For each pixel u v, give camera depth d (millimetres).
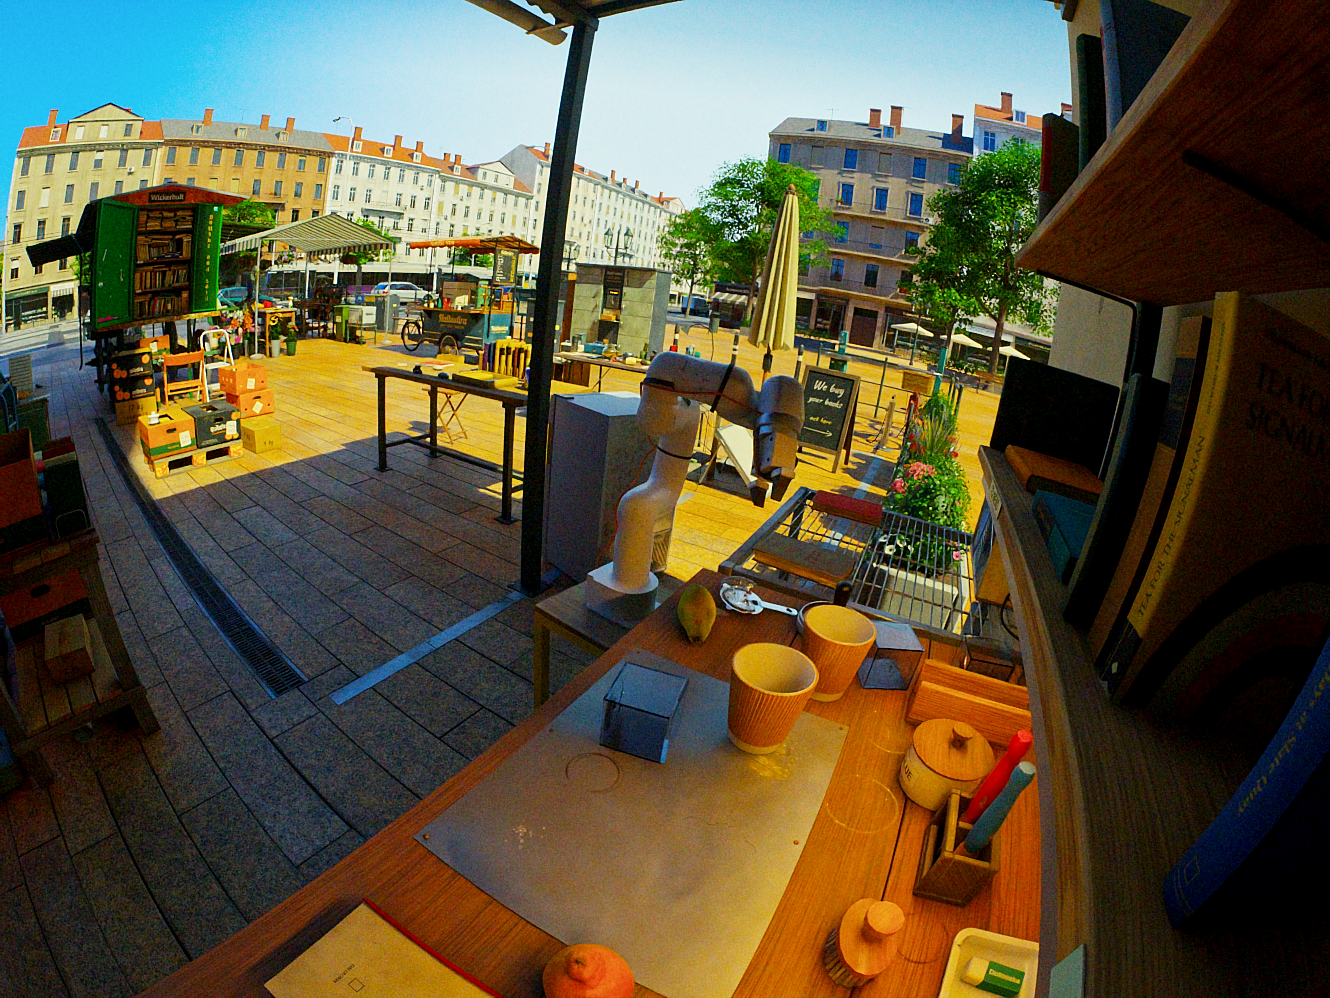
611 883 425
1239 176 148
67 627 1053
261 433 3691
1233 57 73
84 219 3387
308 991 231
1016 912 369
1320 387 108
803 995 317
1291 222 145
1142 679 179
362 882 367
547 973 294
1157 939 73
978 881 375
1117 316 829
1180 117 138
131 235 3559
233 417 3466
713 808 528
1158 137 169
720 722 664
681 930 382
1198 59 90
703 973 340
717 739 634
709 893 424
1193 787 127
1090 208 328
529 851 447
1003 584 979
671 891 423
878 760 610
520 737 597
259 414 4721
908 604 2023
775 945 369
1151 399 212
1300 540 125
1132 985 62
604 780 552
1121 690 186
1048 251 526
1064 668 217
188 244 4341
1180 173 190
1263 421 131
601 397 2627
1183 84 113
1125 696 185
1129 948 74
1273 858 55
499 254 8117
